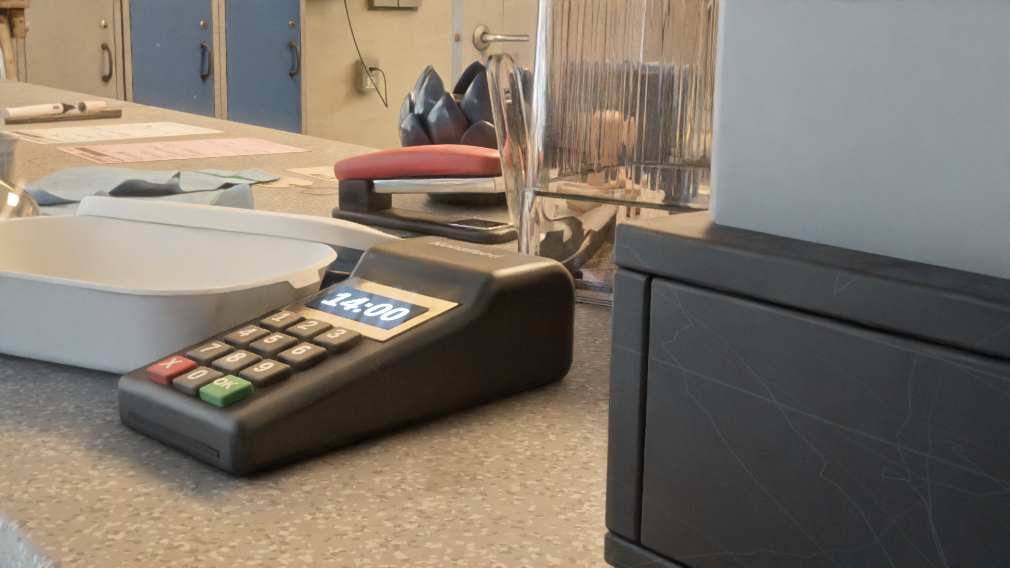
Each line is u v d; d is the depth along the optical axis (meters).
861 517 0.280
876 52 0.286
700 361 0.313
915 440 0.267
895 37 0.282
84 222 0.646
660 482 0.329
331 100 4.584
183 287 0.620
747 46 0.315
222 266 0.613
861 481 0.279
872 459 0.276
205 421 0.422
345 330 0.466
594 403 0.503
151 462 0.430
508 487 0.415
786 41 0.305
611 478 0.344
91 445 0.445
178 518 0.385
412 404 0.464
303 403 0.428
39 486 0.407
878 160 0.289
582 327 0.619
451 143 0.939
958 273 0.272
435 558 0.362
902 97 0.282
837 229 0.300
